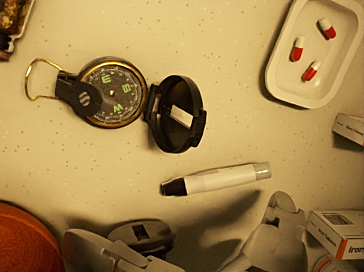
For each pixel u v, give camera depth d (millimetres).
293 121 348
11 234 301
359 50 340
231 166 347
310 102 326
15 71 265
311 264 427
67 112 286
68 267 337
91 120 278
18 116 277
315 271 422
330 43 326
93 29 270
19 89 270
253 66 316
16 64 264
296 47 310
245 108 329
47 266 298
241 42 305
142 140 312
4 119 275
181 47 293
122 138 306
